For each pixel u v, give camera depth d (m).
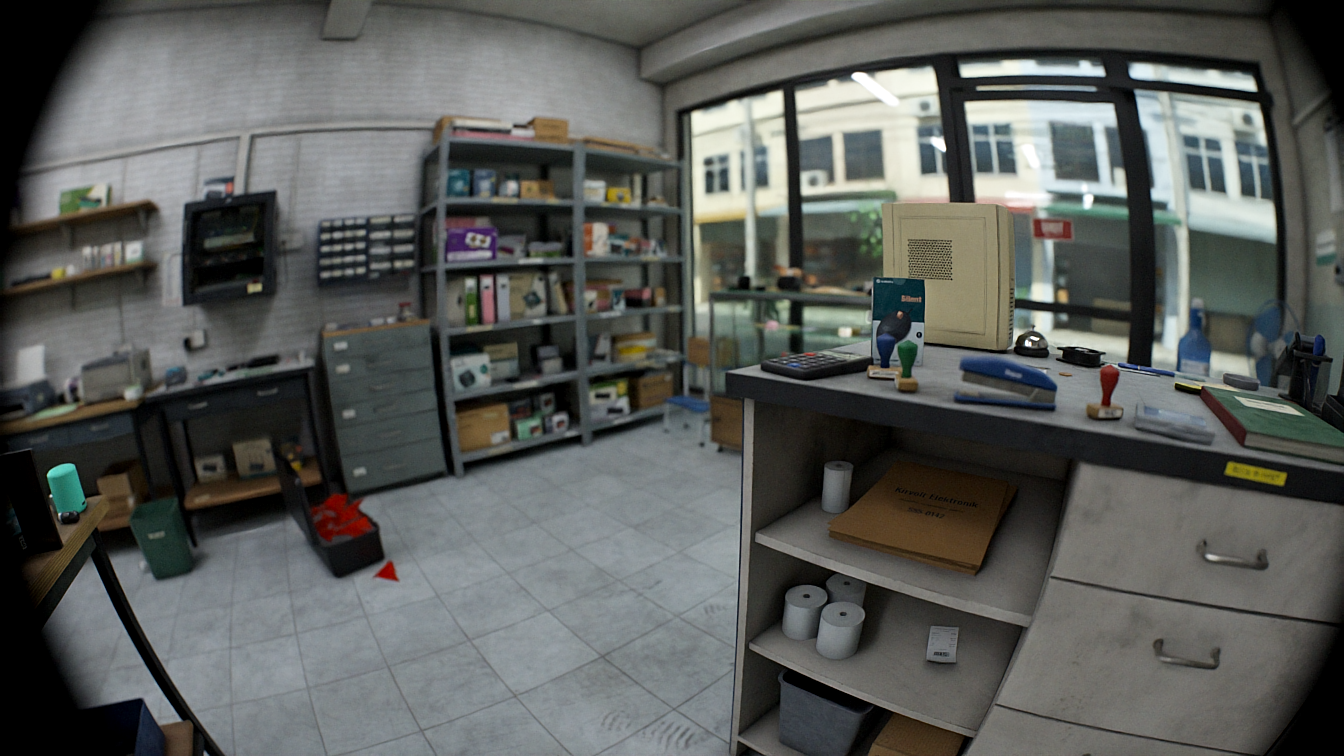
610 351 3.668
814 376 0.662
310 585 1.355
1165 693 0.275
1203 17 0.895
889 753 0.653
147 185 1.210
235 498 1.530
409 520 2.024
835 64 2.691
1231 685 0.202
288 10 1.558
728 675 1.199
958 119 2.180
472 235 2.510
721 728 0.995
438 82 2.484
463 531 1.983
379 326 2.191
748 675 0.850
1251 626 0.201
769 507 0.802
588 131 3.365
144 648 0.376
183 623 0.840
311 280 2.169
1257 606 0.200
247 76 1.526
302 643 1.035
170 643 0.720
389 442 2.286
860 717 0.689
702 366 3.327
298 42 1.701
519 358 3.254
